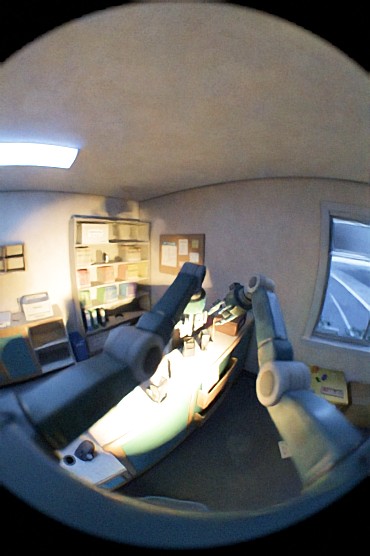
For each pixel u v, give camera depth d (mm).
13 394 111
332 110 289
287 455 645
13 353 1155
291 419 159
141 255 2899
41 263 1758
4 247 1188
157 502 311
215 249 1991
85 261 1976
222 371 1223
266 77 285
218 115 644
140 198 2618
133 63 267
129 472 517
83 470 293
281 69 205
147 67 302
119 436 359
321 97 251
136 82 390
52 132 602
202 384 919
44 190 1585
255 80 325
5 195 1174
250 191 1593
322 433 90
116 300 2418
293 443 122
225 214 1836
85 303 2045
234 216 1769
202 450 907
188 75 361
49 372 1565
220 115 641
